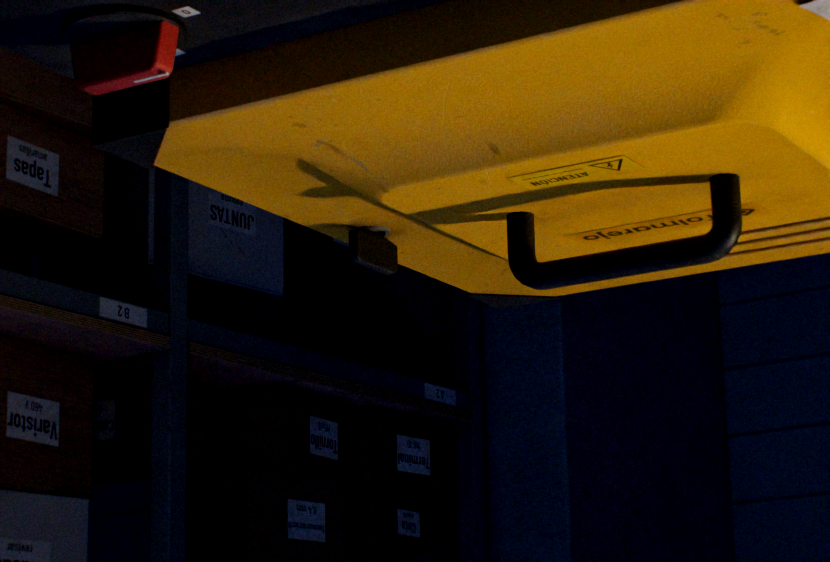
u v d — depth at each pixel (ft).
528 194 3.076
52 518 8.270
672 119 2.773
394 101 2.818
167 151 3.020
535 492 10.330
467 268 3.751
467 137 2.912
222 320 14.537
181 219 8.754
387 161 2.992
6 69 8.205
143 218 9.192
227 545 9.137
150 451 8.917
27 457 8.207
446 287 10.942
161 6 2.663
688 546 11.251
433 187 3.029
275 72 2.817
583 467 10.394
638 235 3.319
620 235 3.317
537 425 10.406
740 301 12.066
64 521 8.316
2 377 8.149
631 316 11.142
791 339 11.802
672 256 3.006
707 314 11.981
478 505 10.387
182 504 8.440
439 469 10.264
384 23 2.732
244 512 9.103
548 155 2.889
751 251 3.429
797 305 11.825
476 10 2.654
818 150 2.902
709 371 11.870
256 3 2.660
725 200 2.978
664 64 2.694
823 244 3.379
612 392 10.802
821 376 11.638
